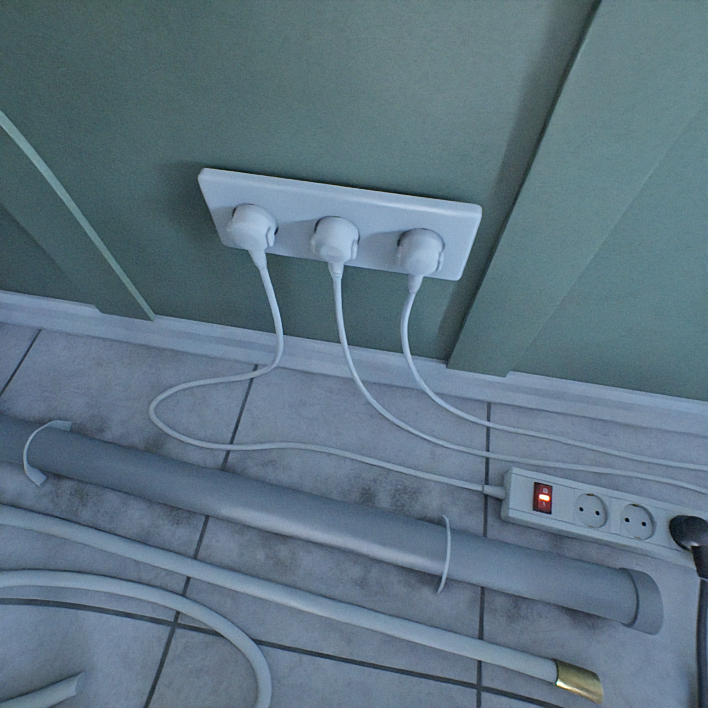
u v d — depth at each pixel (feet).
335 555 1.660
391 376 1.961
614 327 1.474
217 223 1.255
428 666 1.499
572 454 1.861
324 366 1.982
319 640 1.529
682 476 1.824
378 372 1.961
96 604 1.567
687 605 1.608
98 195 1.333
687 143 0.900
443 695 1.462
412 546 1.517
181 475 1.615
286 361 1.996
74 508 1.718
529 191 1.028
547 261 1.216
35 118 1.125
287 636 1.533
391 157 1.047
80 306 1.964
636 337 1.501
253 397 1.955
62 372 1.994
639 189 1.007
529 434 1.883
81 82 1.011
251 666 1.489
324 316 1.722
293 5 0.799
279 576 1.623
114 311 1.924
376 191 1.099
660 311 1.363
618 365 1.675
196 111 1.025
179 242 1.470
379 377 1.971
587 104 0.834
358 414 1.926
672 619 1.585
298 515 1.557
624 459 1.855
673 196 1.008
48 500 1.730
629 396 1.819
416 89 0.897
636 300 1.339
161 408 1.923
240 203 1.170
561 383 1.831
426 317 1.607
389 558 1.532
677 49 0.746
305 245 1.272
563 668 1.446
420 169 1.062
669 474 1.827
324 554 1.661
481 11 0.759
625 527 1.632
